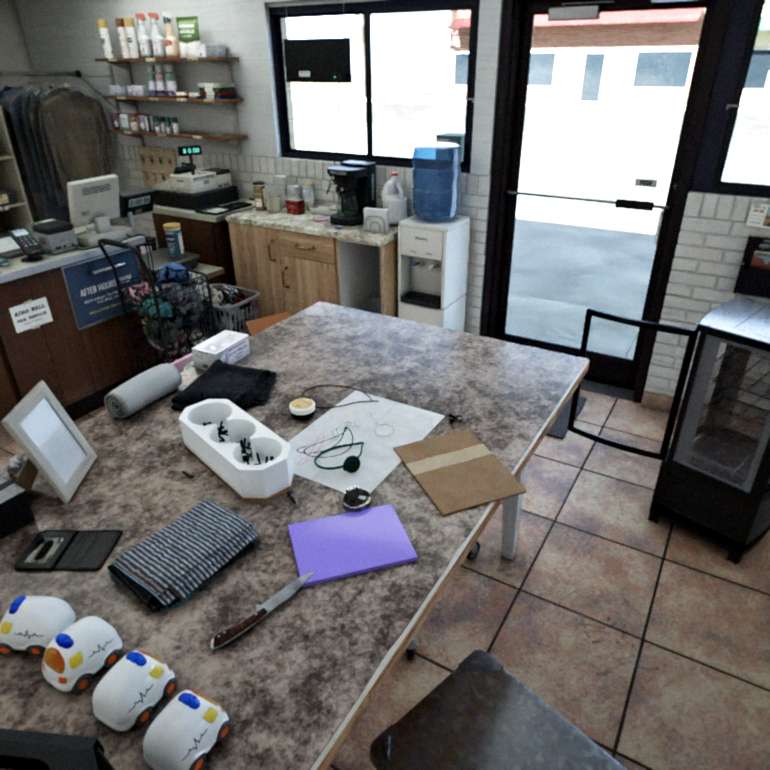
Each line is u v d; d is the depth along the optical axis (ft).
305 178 13.228
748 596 7.366
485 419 5.412
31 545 3.989
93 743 1.960
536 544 8.177
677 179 10.039
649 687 6.302
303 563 3.824
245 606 3.563
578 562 7.879
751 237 9.356
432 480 4.603
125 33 13.585
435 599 3.732
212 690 3.087
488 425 5.323
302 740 2.857
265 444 4.670
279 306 12.988
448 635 6.887
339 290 12.043
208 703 2.807
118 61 14.211
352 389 5.921
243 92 13.107
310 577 3.719
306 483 4.602
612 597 7.362
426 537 4.072
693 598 7.343
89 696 3.061
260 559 3.900
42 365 10.251
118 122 14.595
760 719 5.990
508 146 11.066
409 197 12.126
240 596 3.630
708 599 7.328
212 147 14.191
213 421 5.205
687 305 10.300
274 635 3.381
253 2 12.092
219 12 12.586
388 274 11.500
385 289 11.537
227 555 3.806
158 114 14.626
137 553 3.724
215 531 3.904
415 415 5.474
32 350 10.038
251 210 13.138
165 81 13.601
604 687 6.305
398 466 4.789
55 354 10.407
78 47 15.059
